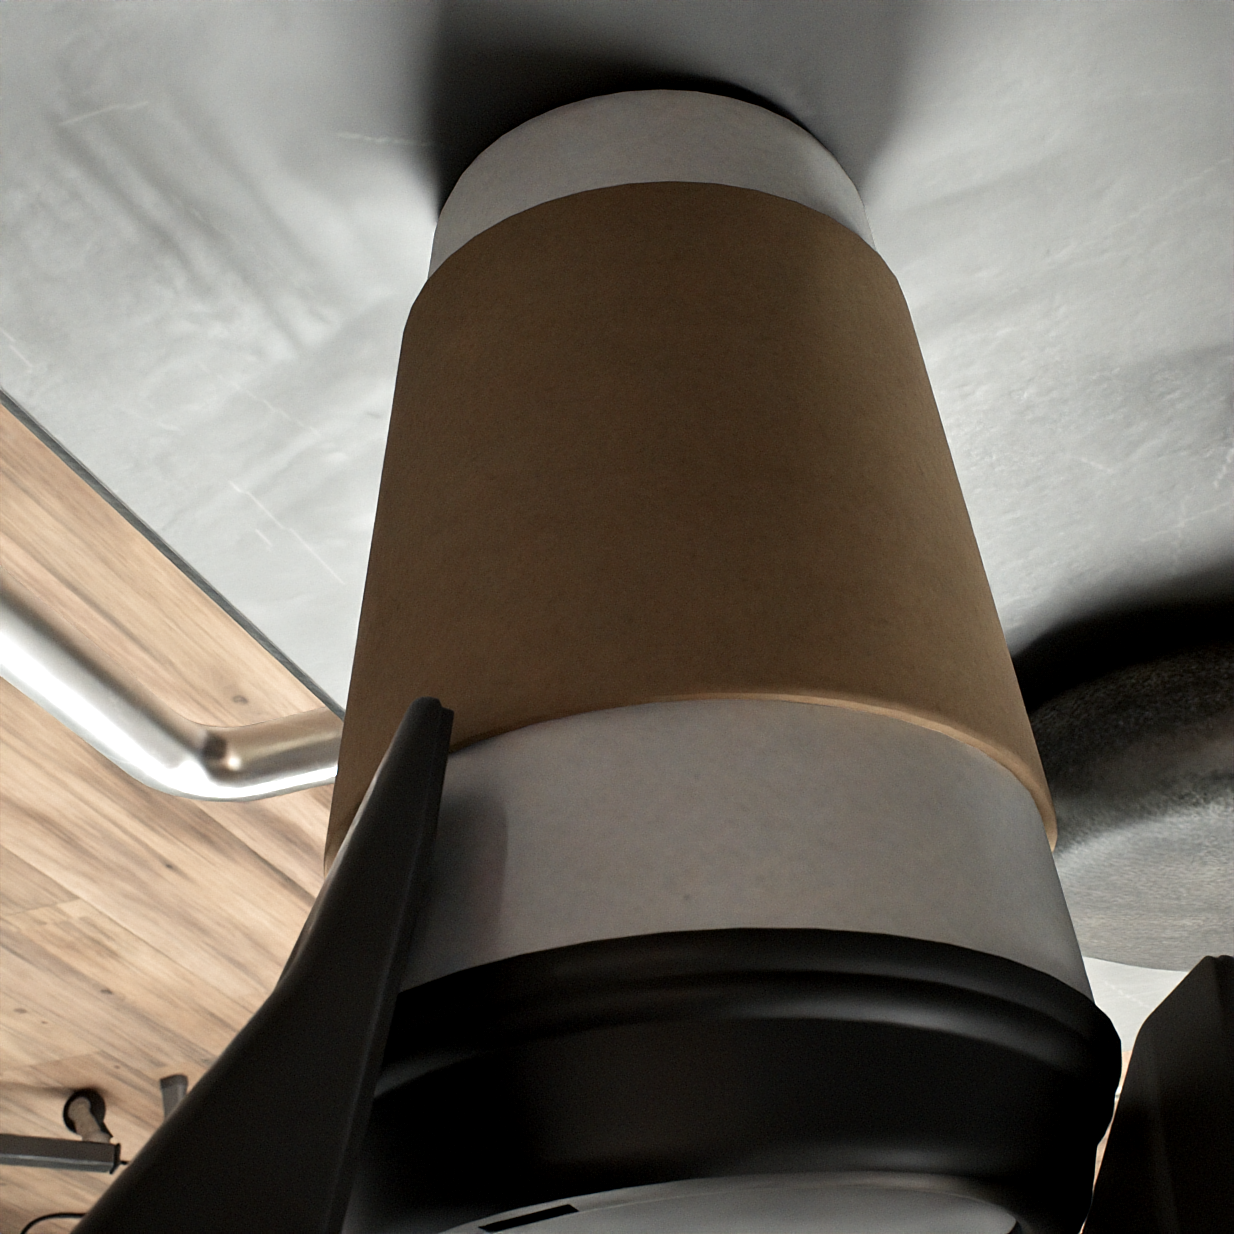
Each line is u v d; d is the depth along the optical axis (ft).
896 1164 0.523
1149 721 0.991
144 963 7.508
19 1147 8.177
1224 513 0.947
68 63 0.705
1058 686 1.065
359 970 0.493
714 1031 0.522
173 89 0.716
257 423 0.865
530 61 0.713
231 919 7.246
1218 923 1.065
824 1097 0.519
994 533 0.953
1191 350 0.853
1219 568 0.984
